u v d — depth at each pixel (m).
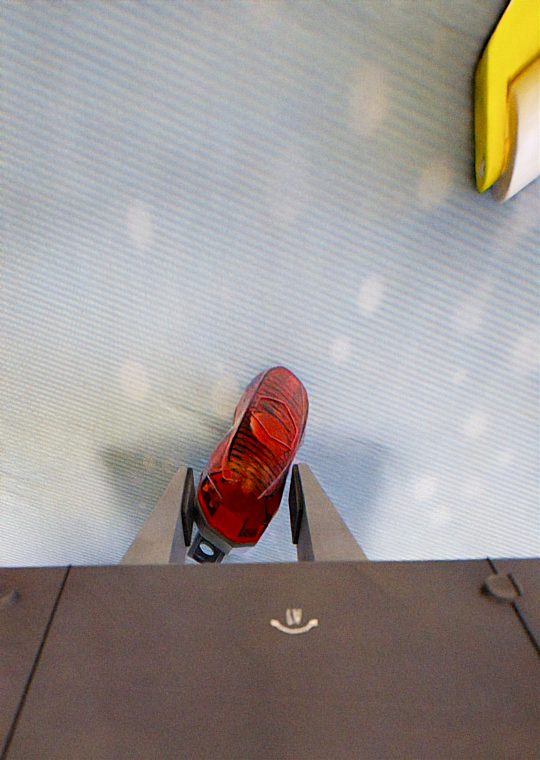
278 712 0.051
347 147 0.109
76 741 0.051
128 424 0.165
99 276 0.134
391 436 0.159
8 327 0.146
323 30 0.097
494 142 0.099
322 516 0.110
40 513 0.199
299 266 0.127
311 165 0.112
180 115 0.108
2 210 0.125
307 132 0.108
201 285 0.133
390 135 0.107
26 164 0.118
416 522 0.183
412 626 0.058
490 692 0.051
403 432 0.157
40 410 0.165
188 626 0.061
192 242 0.126
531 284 0.125
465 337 0.135
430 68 0.099
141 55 0.102
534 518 0.176
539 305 0.128
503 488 0.168
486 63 0.093
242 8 0.096
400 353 0.140
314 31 0.098
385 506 0.179
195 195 0.118
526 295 0.126
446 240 0.120
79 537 0.207
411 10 0.094
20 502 0.196
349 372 0.145
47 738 0.051
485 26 0.095
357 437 0.160
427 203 0.115
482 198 0.113
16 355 0.152
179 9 0.097
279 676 0.054
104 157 0.115
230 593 0.064
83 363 0.152
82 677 0.056
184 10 0.097
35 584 0.068
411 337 0.137
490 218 0.116
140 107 0.108
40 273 0.135
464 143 0.107
